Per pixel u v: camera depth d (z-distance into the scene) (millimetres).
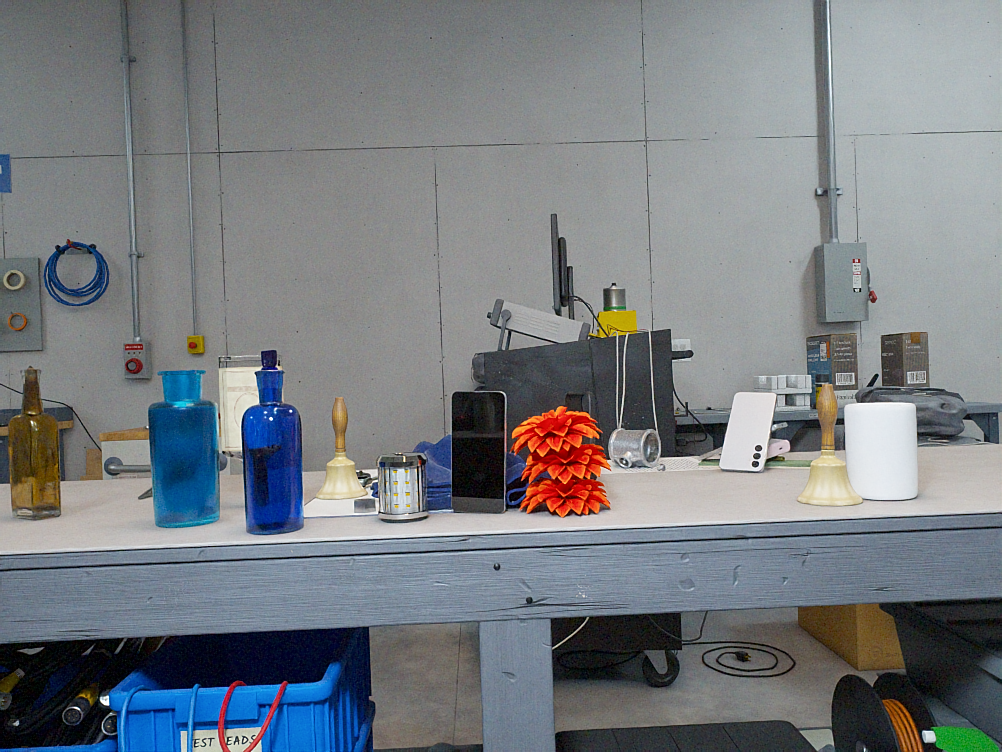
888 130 4547
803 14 4527
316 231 4451
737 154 4521
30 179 4400
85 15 4403
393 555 946
